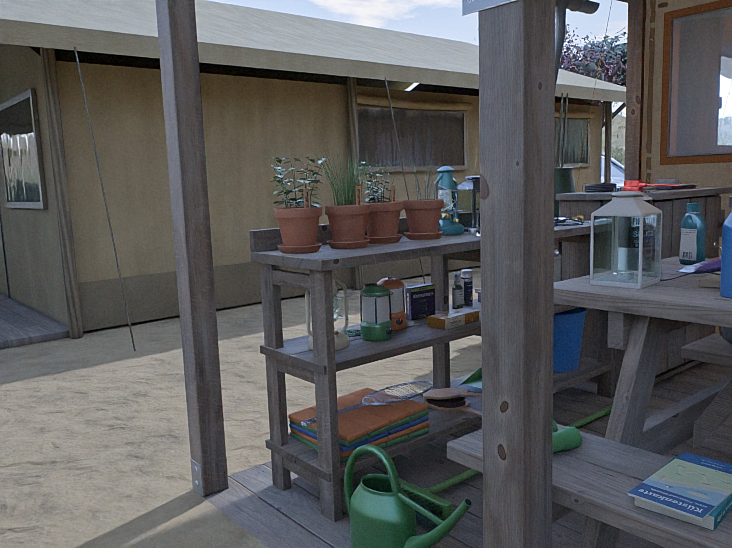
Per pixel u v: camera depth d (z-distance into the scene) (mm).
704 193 3086
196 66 1997
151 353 4077
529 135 1033
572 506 1170
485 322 1126
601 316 2937
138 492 2202
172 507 2093
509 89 1030
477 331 2314
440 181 2475
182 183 2002
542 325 1101
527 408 1094
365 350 2042
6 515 2081
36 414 3015
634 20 3683
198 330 2079
